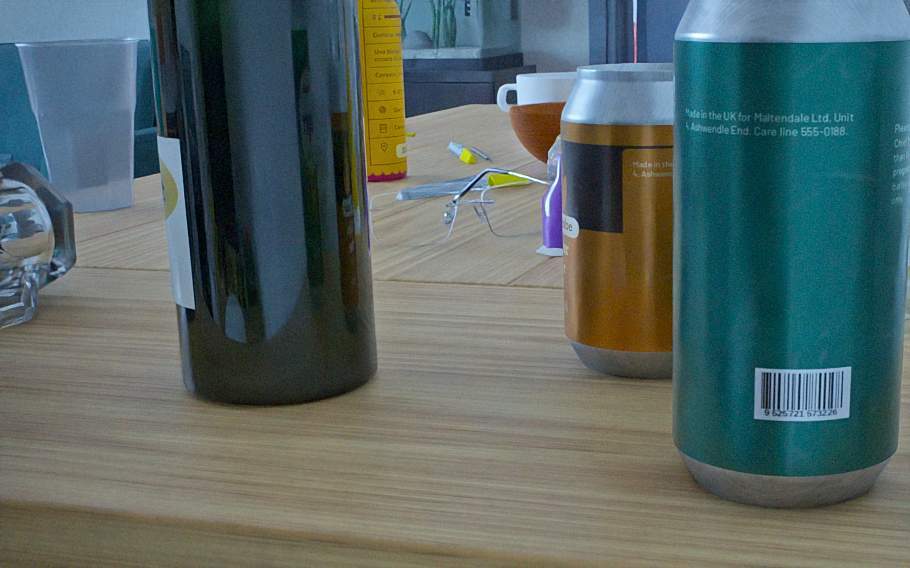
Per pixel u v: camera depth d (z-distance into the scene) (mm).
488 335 578
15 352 564
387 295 657
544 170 1125
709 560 347
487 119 1618
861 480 379
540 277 693
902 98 352
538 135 1053
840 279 355
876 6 343
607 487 399
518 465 419
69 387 511
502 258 745
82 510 390
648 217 484
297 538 371
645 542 359
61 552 396
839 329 359
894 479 401
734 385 368
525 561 353
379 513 382
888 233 359
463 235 820
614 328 500
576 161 493
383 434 451
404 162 1083
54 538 396
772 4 339
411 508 386
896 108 350
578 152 491
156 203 979
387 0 1042
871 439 374
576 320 512
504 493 396
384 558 364
